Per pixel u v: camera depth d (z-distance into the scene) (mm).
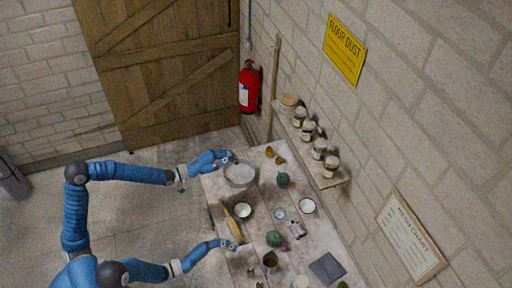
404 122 1162
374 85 1273
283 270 1764
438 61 946
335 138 1685
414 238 1230
